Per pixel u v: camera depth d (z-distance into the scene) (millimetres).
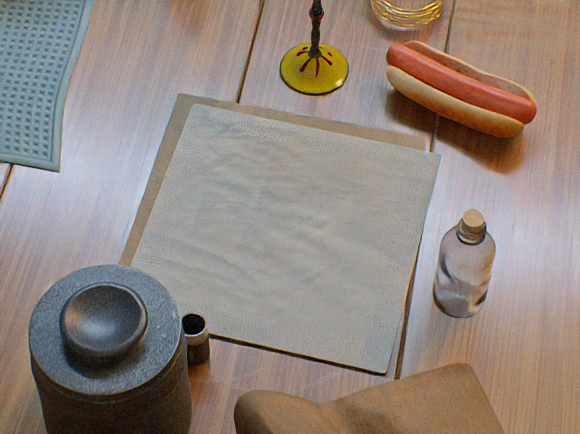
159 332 939
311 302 1091
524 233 1133
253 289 1097
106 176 1160
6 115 1193
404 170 1163
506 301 1097
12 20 1253
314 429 972
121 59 1231
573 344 1076
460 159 1174
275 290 1097
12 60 1227
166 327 942
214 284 1099
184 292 1095
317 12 1166
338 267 1109
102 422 937
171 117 1192
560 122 1197
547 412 1044
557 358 1070
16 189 1152
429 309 1092
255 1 1271
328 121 1192
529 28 1256
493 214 1143
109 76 1220
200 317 1043
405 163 1167
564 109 1205
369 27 1255
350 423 1031
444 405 1032
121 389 915
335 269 1108
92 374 921
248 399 982
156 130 1187
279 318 1083
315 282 1101
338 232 1128
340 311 1087
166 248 1117
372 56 1236
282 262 1111
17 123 1188
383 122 1195
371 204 1143
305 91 1210
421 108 1204
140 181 1158
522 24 1259
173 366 937
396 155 1171
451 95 1182
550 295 1101
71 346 920
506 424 1038
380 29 1254
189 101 1202
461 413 1029
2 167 1164
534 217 1142
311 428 971
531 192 1156
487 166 1170
